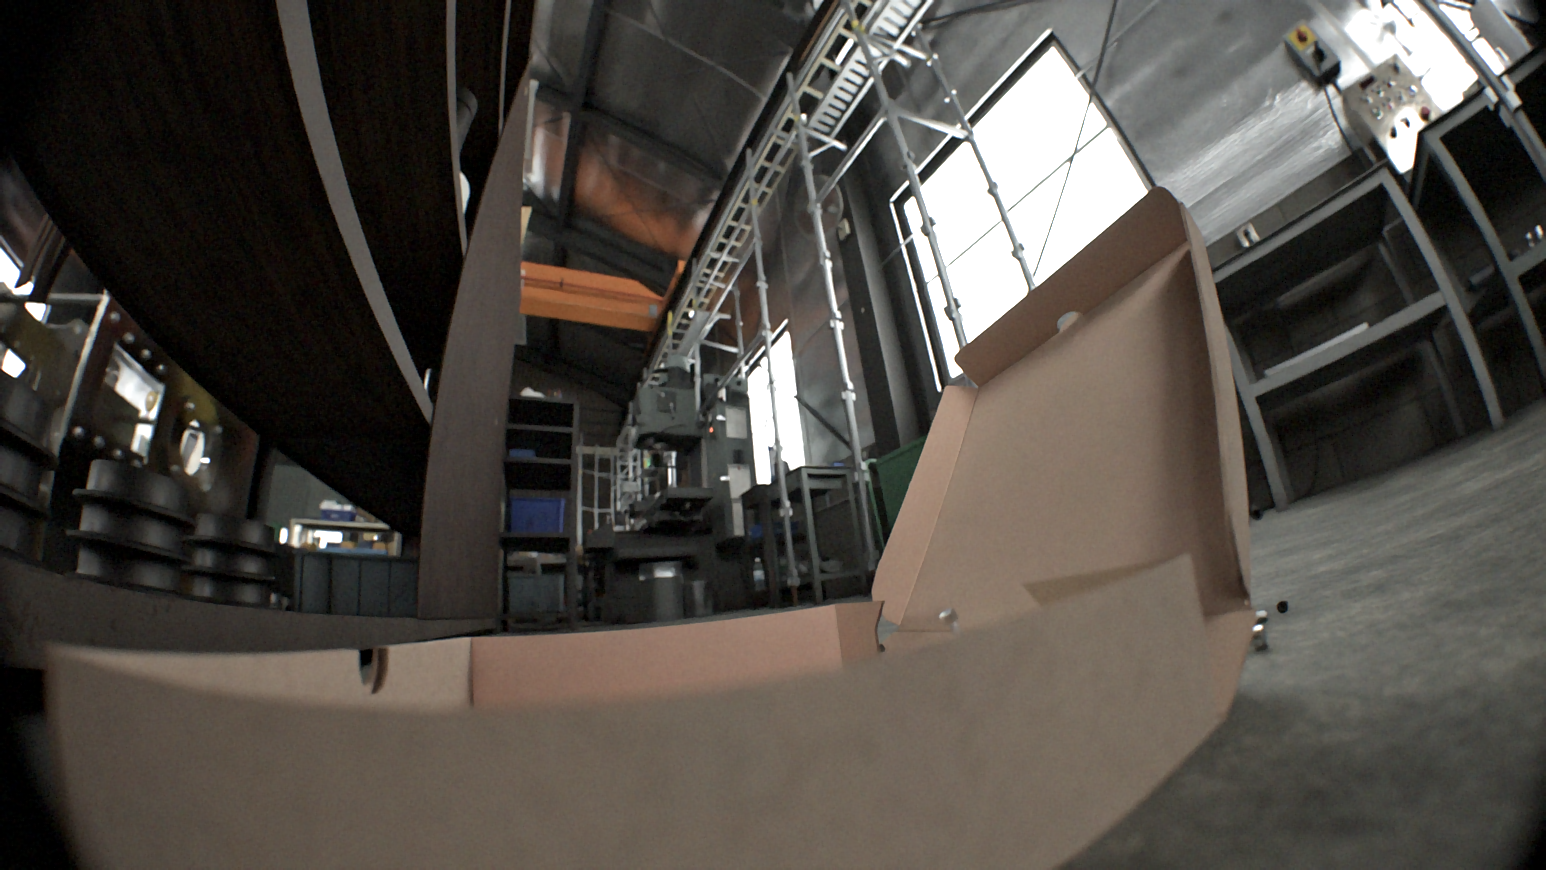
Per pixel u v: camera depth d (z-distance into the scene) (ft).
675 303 27.879
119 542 0.770
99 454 1.376
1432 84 2.143
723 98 20.225
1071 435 1.250
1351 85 2.951
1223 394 0.683
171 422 2.288
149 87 0.501
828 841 0.248
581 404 44.207
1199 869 0.218
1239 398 5.316
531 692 1.077
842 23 10.692
